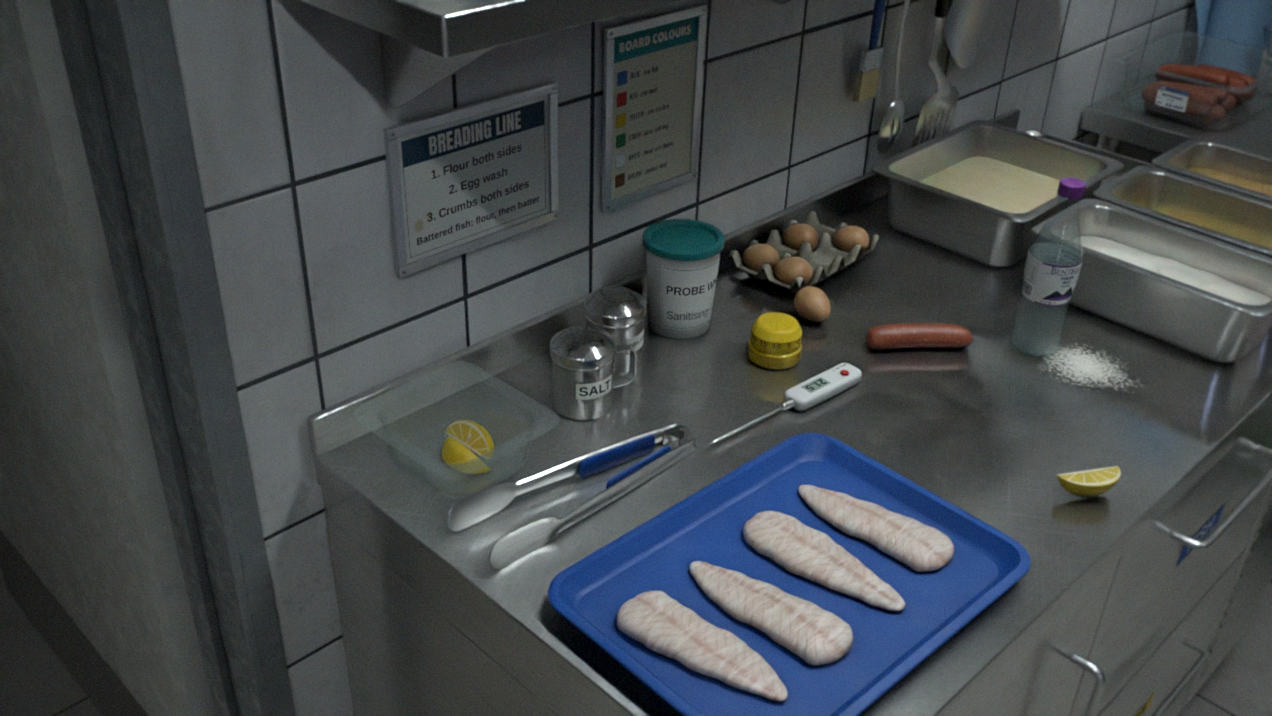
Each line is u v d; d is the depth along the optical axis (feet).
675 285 4.922
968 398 4.743
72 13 3.364
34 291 4.674
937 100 6.212
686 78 4.964
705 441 4.444
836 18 5.575
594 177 4.835
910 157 6.086
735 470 4.179
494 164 4.394
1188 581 5.288
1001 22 6.703
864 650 3.541
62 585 6.400
